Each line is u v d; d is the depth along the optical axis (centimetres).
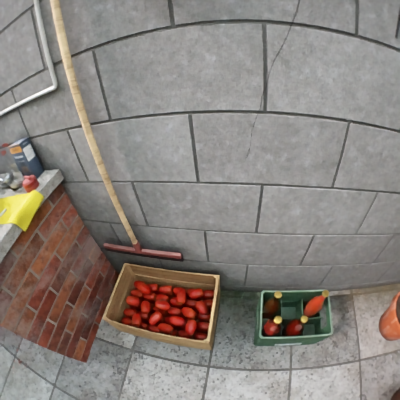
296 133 48.8
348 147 47.2
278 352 81.2
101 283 105.6
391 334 61.9
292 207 65.0
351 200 58.1
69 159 67.6
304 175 56.4
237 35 35.9
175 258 89.4
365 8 22.7
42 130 60.4
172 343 88.2
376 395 47.4
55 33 37.0
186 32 37.1
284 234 74.4
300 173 56.2
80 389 69.1
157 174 65.8
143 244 94.1
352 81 35.7
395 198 52.8
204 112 50.4
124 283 103.2
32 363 75.1
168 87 46.9
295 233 72.7
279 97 43.7
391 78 31.0
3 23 31.8
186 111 50.9
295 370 72.2
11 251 52.0
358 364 63.9
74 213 86.4
